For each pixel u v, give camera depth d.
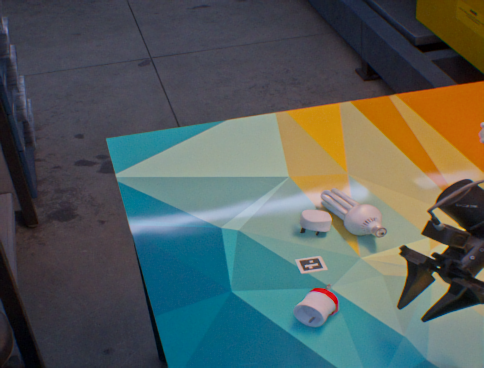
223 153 1.855
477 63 3.073
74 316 2.601
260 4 4.716
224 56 4.159
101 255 2.856
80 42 4.478
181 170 1.810
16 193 2.931
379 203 1.640
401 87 3.392
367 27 3.624
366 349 1.308
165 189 1.751
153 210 1.689
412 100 1.986
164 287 1.480
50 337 2.530
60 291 2.711
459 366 1.261
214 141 1.904
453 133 1.840
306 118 1.957
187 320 1.402
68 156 3.451
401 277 1.446
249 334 1.360
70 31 4.625
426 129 1.865
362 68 3.844
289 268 1.494
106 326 2.549
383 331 1.339
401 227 1.568
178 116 3.663
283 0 4.737
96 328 2.546
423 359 1.280
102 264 2.813
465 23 3.093
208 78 3.961
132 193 1.749
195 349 1.342
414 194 1.655
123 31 4.556
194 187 1.748
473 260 1.202
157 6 4.834
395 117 1.924
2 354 1.654
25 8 5.002
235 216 1.646
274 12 4.595
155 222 1.653
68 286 2.729
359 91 3.712
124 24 4.642
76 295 2.687
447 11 3.219
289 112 1.989
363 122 1.917
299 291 1.439
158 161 1.851
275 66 4.008
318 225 1.546
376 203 1.641
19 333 2.127
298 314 1.365
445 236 1.150
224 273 1.499
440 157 1.762
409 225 1.571
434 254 1.223
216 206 1.681
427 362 1.274
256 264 1.512
